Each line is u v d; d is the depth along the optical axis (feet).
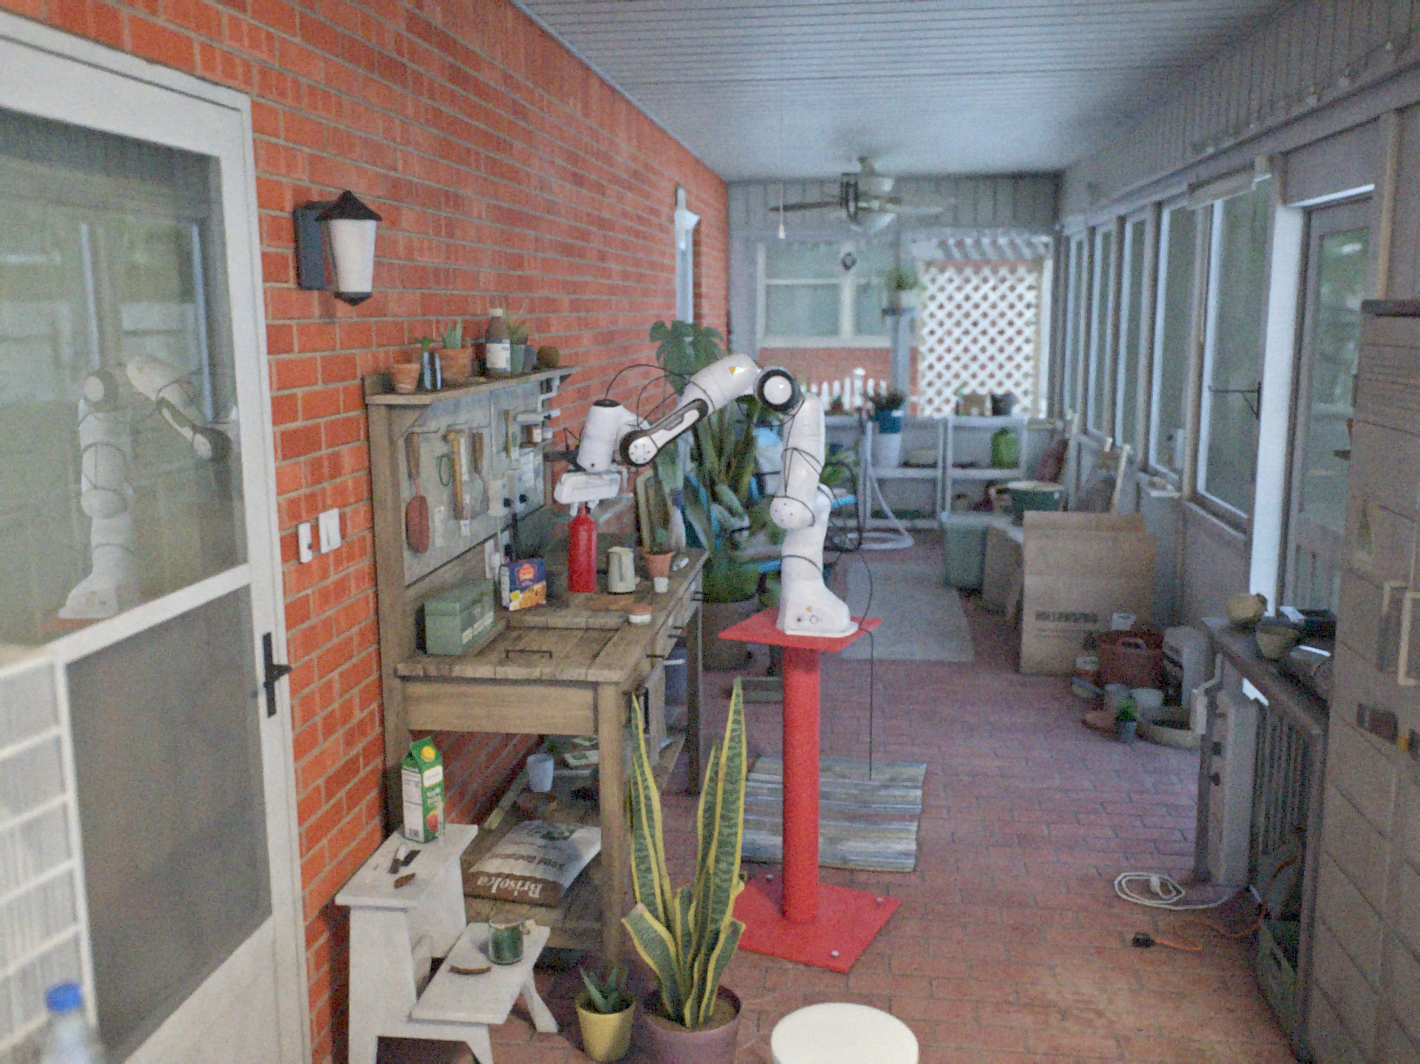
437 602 10.309
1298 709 9.696
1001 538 23.910
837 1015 7.767
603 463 11.103
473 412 12.109
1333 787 9.048
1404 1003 7.834
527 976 9.551
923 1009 10.495
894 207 28.963
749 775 15.661
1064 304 32.501
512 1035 10.167
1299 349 15.285
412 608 10.480
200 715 7.569
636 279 20.889
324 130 9.110
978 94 19.923
